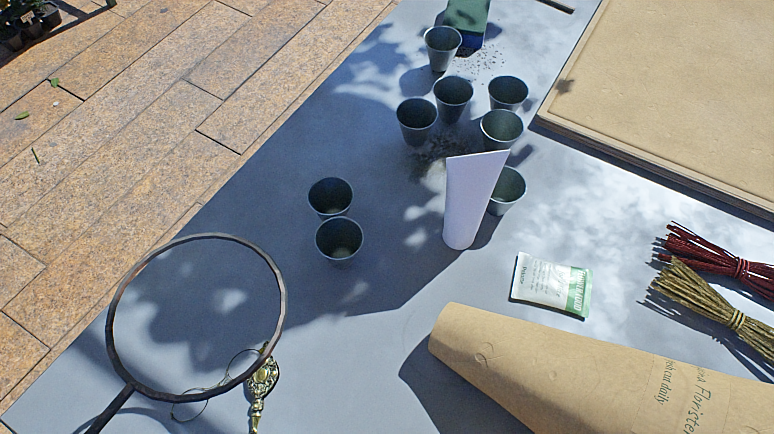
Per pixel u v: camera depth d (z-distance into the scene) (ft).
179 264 2.007
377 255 2.029
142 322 1.887
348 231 1.962
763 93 2.397
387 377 1.786
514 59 2.597
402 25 2.727
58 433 1.692
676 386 1.371
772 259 2.023
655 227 2.097
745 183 2.136
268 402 1.743
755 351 1.836
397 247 2.047
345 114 2.406
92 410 1.729
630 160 2.260
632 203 2.156
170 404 1.739
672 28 2.629
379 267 2.002
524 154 2.287
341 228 1.959
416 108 2.260
